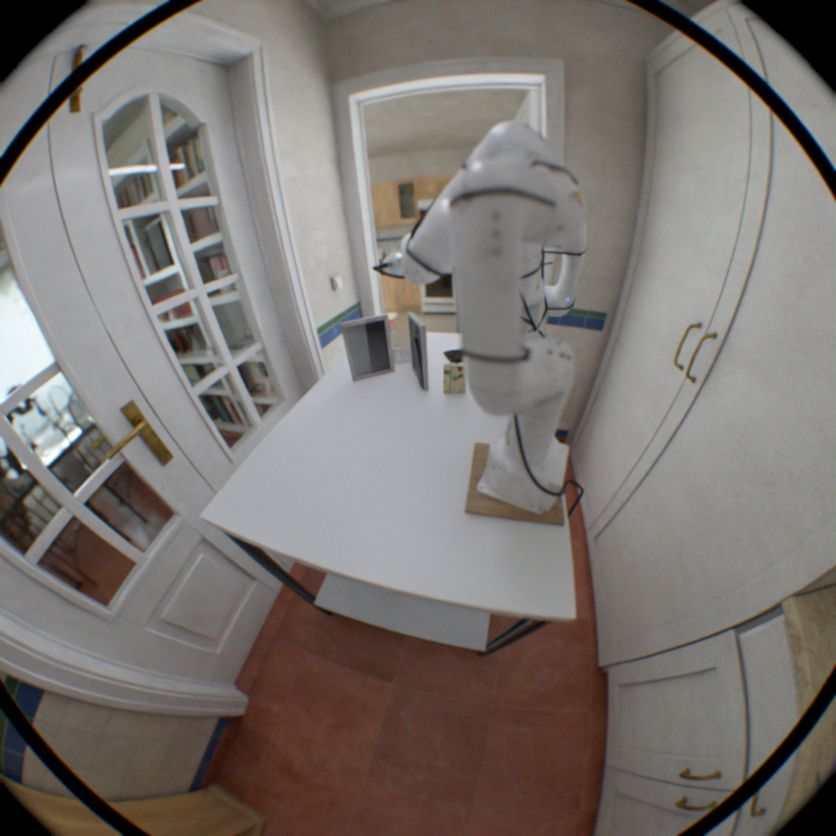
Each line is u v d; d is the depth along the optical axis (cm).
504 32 42.7
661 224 65.2
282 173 66.9
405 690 80.9
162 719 38.3
